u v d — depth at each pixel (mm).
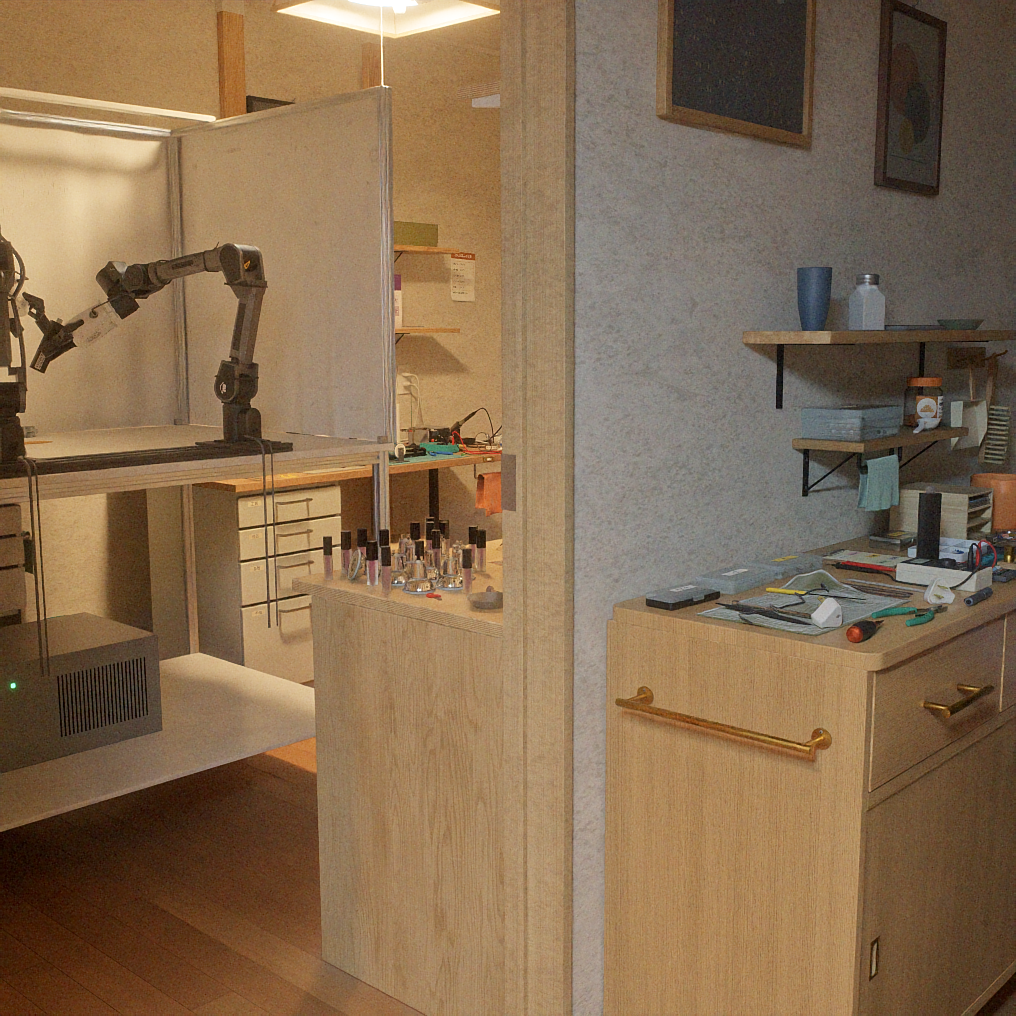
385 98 2896
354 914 2255
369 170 2984
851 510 2309
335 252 3101
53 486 2391
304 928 2464
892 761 1573
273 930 2456
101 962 2330
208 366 3551
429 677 2042
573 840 1767
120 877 2695
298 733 2966
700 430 1907
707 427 1921
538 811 1763
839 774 1539
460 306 5317
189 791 3202
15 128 3203
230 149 3377
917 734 1624
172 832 2939
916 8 2314
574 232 1639
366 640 2143
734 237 1926
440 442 4787
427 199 5114
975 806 1823
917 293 2431
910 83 2301
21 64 3797
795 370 2105
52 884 2660
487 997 2034
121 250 3459
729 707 1640
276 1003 2187
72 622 3078
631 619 1737
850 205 2194
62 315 3344
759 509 2061
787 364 2083
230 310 3464
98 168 3384
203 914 2524
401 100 4956
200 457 2632
